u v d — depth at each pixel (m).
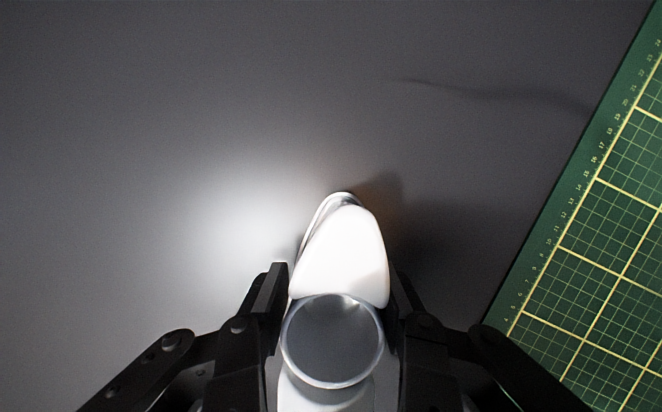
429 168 0.155
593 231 0.157
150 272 0.159
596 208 0.156
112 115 0.151
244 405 0.051
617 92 0.150
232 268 0.160
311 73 0.150
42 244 0.157
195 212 0.156
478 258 0.160
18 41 0.147
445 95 0.152
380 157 0.154
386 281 0.085
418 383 0.055
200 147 0.153
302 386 0.100
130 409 0.055
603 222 0.157
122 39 0.147
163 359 0.067
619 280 0.160
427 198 0.157
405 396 0.053
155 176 0.154
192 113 0.151
